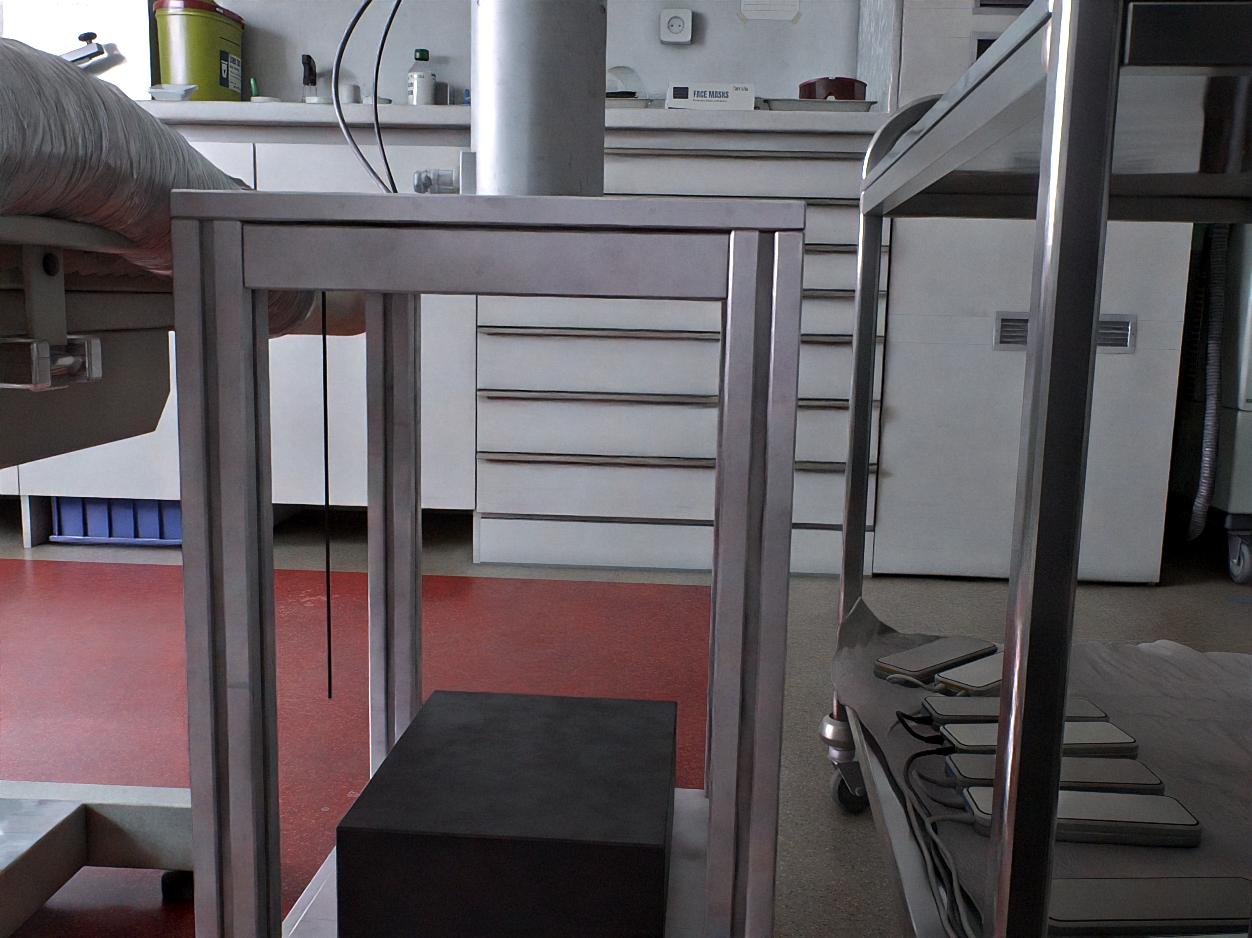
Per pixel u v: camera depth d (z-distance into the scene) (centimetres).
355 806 77.8
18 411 81.7
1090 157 46.2
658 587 239.9
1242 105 67.5
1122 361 243.0
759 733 65.0
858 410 127.4
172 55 276.7
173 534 265.0
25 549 260.4
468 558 262.2
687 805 102.1
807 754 152.7
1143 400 244.0
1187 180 106.0
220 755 68.3
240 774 67.7
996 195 122.8
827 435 247.5
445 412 250.8
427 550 269.4
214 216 62.9
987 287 242.1
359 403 251.4
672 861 91.9
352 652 191.4
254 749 67.6
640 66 294.3
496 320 247.3
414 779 82.4
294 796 136.2
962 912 72.9
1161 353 242.4
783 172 239.9
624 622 213.2
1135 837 82.5
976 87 64.0
